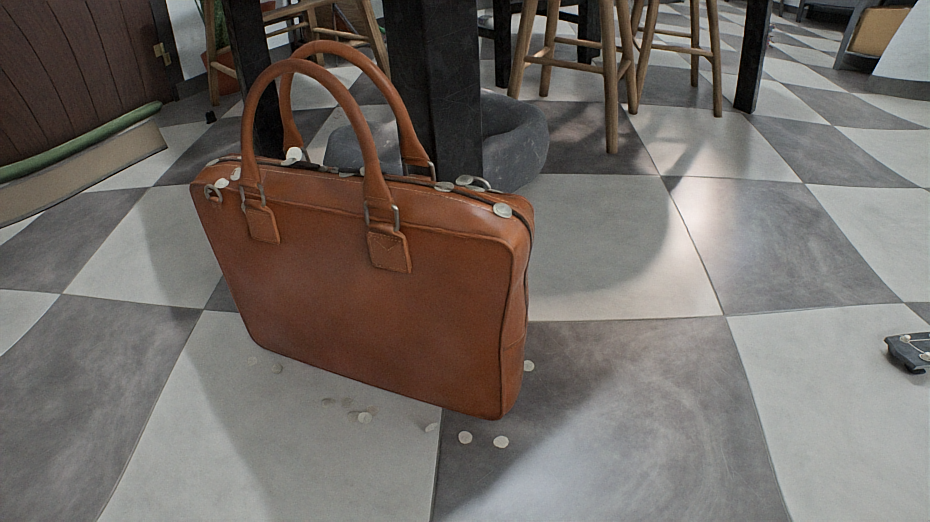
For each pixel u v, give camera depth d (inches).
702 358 24.09
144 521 17.22
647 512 17.53
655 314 27.13
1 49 46.80
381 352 21.83
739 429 20.03
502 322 17.90
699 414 21.26
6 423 21.33
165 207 40.52
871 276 27.21
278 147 42.03
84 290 31.25
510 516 18.32
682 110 51.45
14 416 21.68
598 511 18.01
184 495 18.63
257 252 20.84
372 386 24.43
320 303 21.23
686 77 61.47
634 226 34.09
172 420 22.26
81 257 34.97
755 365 23.04
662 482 18.63
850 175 39.27
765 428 19.68
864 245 30.13
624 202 36.61
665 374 23.60
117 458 19.84
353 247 18.20
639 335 25.97
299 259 19.92
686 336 25.51
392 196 17.08
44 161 52.90
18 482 18.61
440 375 21.31
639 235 33.21
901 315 23.98
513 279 16.41
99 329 27.77
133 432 21.30
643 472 19.24
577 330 26.70
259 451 21.14
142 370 25.02
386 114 52.89
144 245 35.77
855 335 23.23
